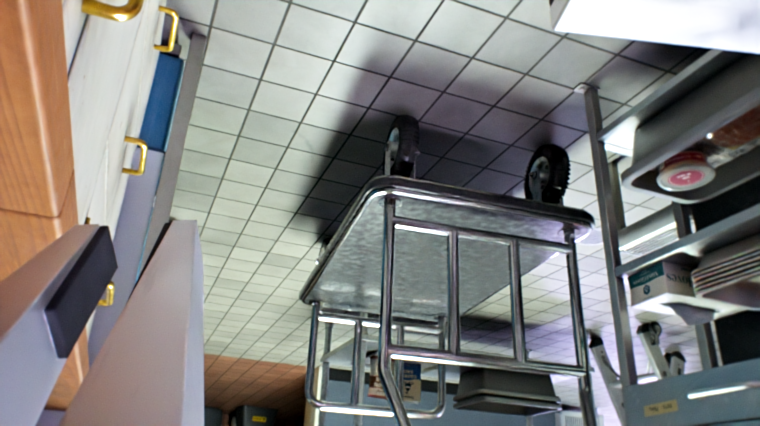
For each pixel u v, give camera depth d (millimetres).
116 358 91
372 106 1767
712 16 315
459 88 1674
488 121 1807
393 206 1632
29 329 105
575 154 1946
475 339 4025
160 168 1364
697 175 1418
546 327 3698
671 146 1331
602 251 2627
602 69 1576
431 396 5257
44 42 214
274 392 6269
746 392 1035
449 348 1519
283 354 4690
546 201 1811
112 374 88
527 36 1481
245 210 2431
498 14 1421
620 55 1526
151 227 1296
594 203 2237
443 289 2270
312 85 1693
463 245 1891
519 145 1914
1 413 95
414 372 3565
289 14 1453
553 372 1563
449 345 1522
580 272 2860
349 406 2336
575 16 319
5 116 241
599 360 3774
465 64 1584
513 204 1668
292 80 1677
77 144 494
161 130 1435
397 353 1471
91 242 132
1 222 335
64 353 114
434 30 1478
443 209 1675
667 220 1694
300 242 2697
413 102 1741
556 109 1738
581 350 1607
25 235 350
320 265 2141
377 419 5012
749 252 1145
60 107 267
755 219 1112
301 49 1562
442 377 2481
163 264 119
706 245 1224
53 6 216
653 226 1738
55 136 269
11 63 211
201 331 121
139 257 1271
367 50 1554
